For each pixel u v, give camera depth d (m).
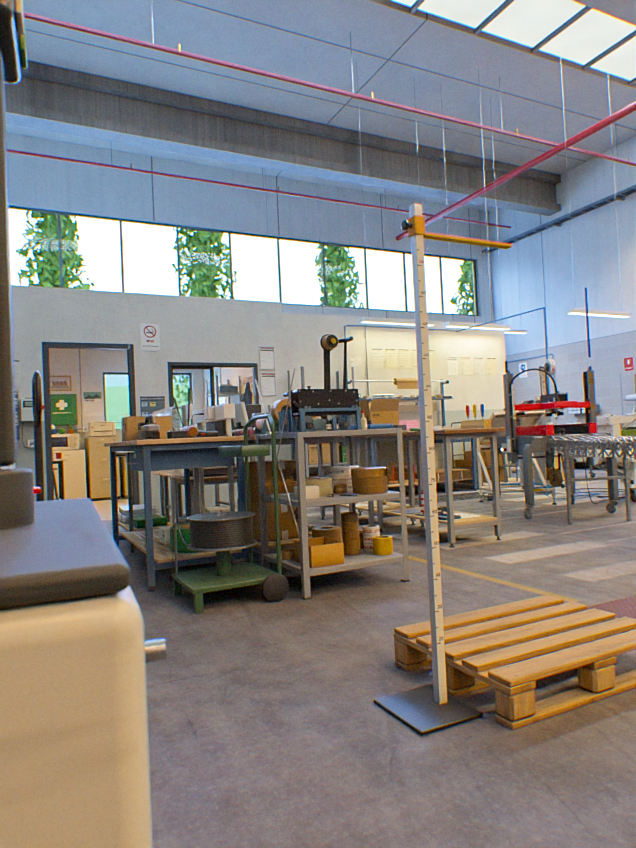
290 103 9.637
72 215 10.605
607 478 5.393
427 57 8.619
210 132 9.542
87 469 10.177
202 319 7.764
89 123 8.633
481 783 1.483
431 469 1.924
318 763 1.609
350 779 1.527
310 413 3.373
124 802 0.494
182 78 8.846
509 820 1.338
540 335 13.452
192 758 1.664
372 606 3.063
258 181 12.117
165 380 7.519
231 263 11.866
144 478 3.603
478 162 11.826
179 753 1.694
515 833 1.294
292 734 1.773
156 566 3.610
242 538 3.279
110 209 10.810
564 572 3.590
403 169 11.185
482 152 11.644
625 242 11.539
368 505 5.562
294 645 2.538
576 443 5.817
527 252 13.715
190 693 2.098
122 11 7.430
